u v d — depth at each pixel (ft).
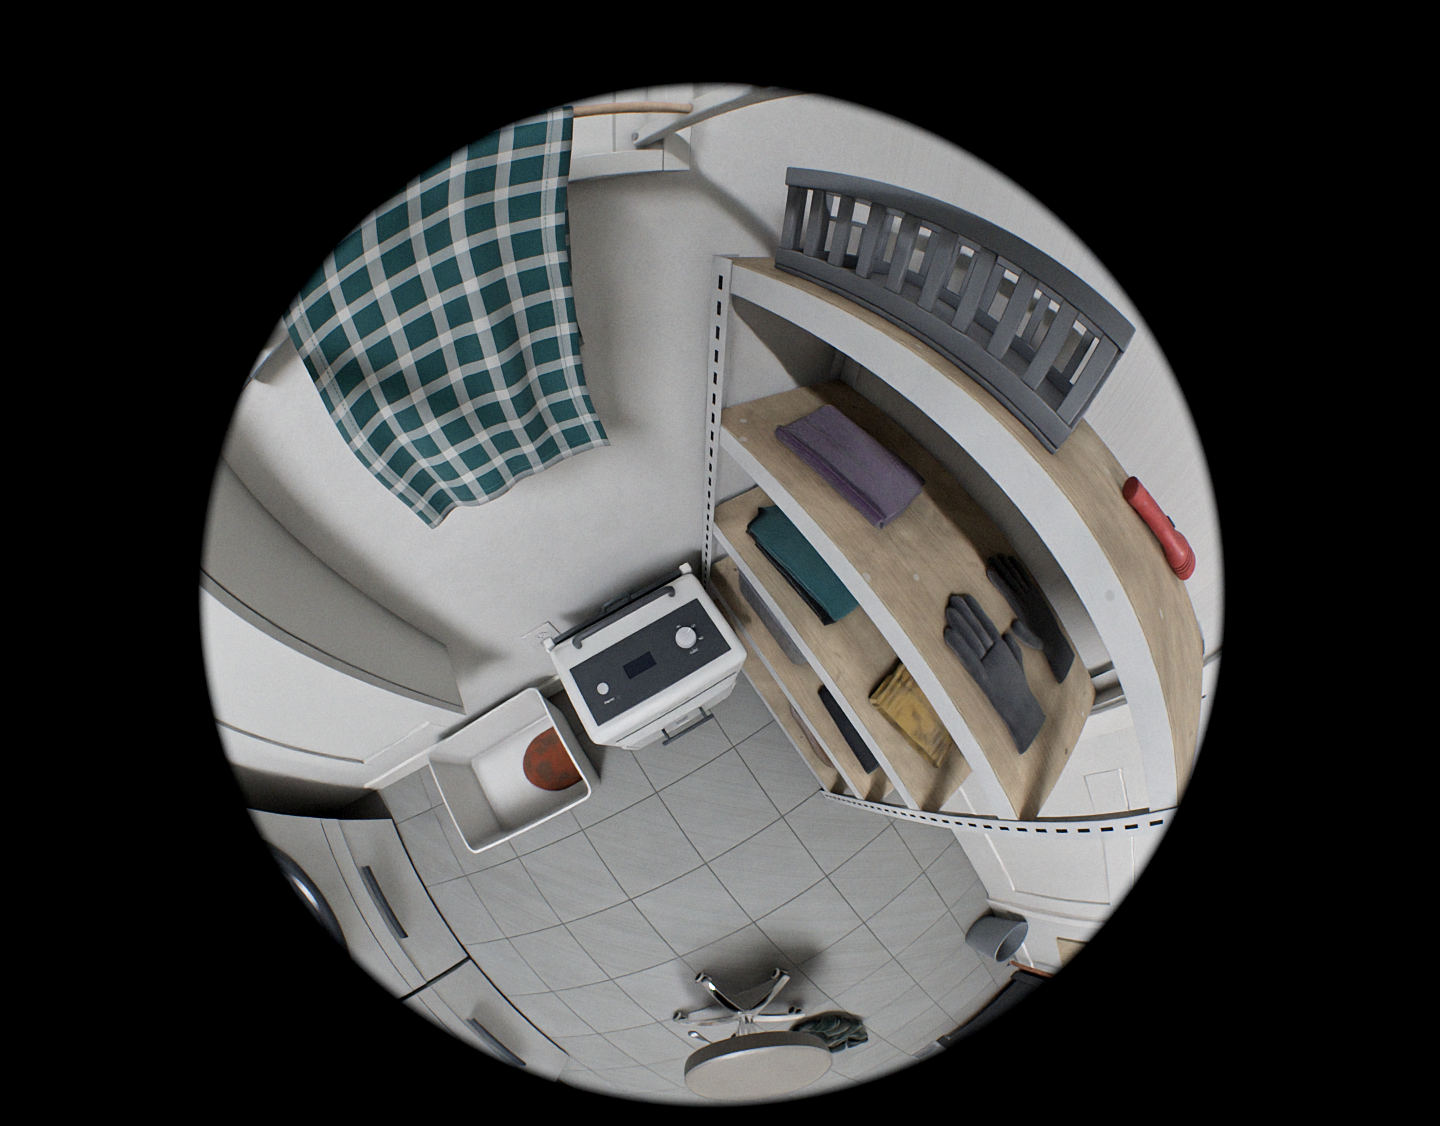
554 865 2.993
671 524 2.613
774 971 2.424
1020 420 0.569
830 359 1.941
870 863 3.107
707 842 3.257
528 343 0.685
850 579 1.430
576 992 2.113
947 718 1.200
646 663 2.235
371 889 1.542
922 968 2.210
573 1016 1.850
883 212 0.457
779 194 0.786
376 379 0.460
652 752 3.671
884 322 0.722
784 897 2.959
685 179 0.630
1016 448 0.554
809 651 2.132
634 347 1.279
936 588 1.346
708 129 0.406
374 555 1.193
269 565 0.546
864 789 2.495
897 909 2.775
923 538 1.453
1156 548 0.488
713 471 2.041
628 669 2.213
